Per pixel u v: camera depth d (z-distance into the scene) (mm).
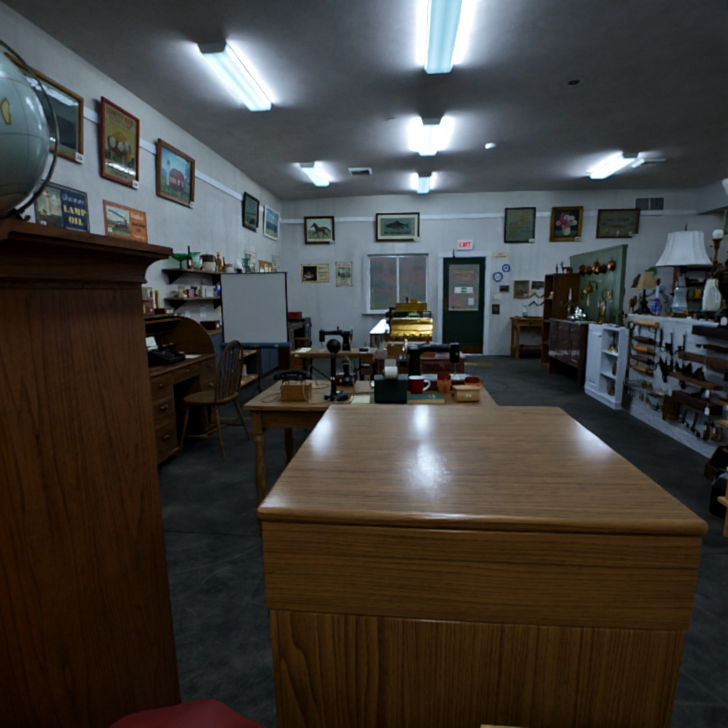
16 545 603
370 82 4322
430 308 9698
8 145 678
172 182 5189
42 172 781
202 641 1768
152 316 3988
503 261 9403
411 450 760
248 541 2503
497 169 7494
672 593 520
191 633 1811
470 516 535
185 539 2526
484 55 3824
